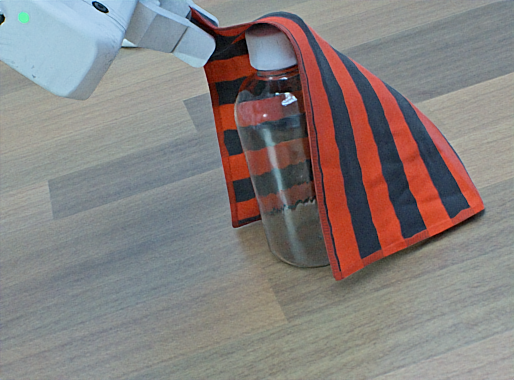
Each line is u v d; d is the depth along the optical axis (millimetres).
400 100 582
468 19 822
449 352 496
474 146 654
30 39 436
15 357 571
